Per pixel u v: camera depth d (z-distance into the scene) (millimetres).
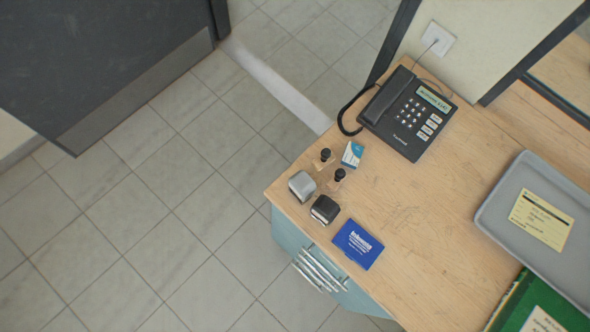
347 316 1690
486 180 956
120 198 1792
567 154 999
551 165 951
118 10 1421
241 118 1980
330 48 2169
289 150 1938
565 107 937
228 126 1958
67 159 1836
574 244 913
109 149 1869
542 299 845
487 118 1019
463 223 914
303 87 2069
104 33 1445
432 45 950
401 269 866
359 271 857
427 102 958
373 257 854
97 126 1786
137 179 1829
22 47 1239
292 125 1986
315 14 2243
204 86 2026
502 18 800
